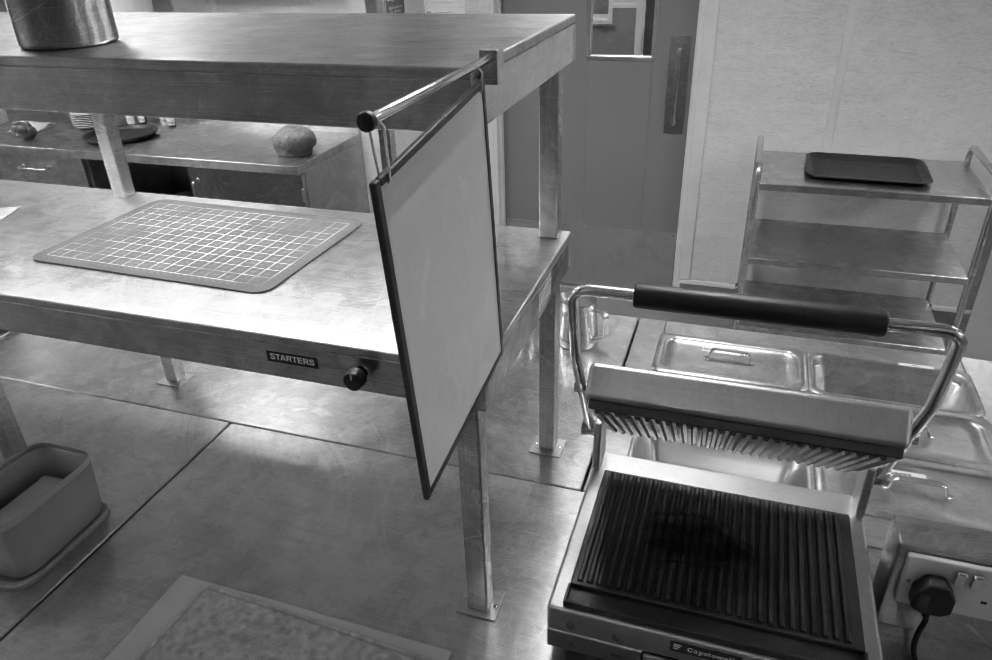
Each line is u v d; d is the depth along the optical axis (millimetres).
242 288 1052
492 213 758
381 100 736
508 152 3847
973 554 948
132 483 1351
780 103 3258
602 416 957
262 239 1215
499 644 1027
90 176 3572
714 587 959
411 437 1447
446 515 1253
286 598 1109
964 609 973
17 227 1310
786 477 1409
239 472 1370
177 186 4085
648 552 1015
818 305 804
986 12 2874
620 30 8000
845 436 837
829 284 3562
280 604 1084
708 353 1692
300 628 1041
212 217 1316
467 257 706
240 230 1255
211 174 3305
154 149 3429
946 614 956
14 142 3629
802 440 851
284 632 1036
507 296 1010
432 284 630
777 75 3210
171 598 1100
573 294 892
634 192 3732
